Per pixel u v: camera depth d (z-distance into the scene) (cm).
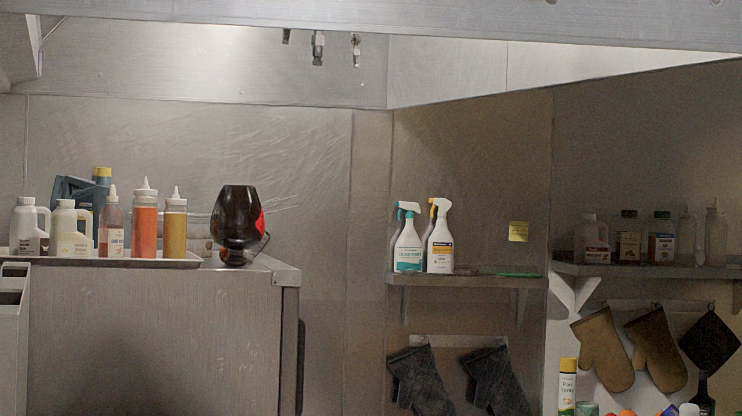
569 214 584.1
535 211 581.0
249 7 247.1
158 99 549.1
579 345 586.7
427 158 571.4
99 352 445.1
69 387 443.7
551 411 585.2
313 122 561.9
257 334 454.7
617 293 589.2
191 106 552.4
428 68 504.7
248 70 555.8
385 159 568.1
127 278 446.1
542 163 581.0
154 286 447.8
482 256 577.2
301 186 561.8
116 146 547.2
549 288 583.4
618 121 587.0
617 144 587.2
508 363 573.0
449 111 572.6
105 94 545.1
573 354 586.3
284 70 558.5
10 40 352.7
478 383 570.9
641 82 588.4
